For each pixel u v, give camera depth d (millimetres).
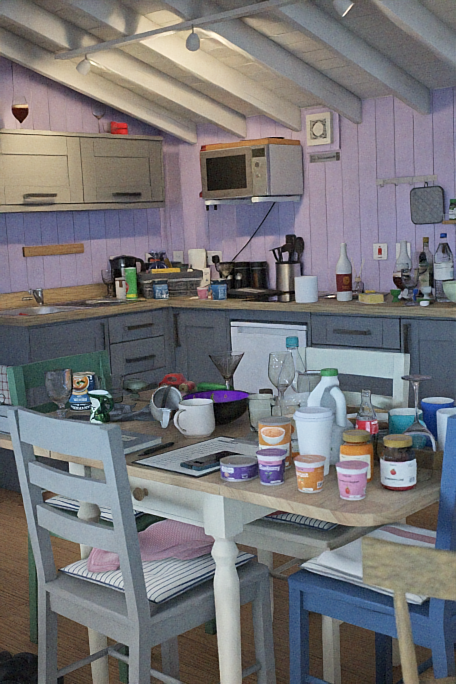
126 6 4092
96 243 5476
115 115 5531
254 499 1919
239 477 2000
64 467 4720
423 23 3690
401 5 3562
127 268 5177
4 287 5011
